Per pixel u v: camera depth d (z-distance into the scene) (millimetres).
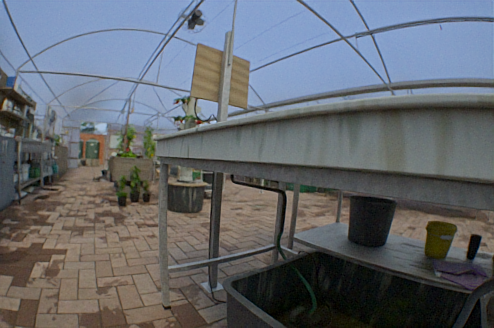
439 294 430
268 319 431
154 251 1469
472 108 107
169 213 2617
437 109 138
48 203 2122
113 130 8114
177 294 978
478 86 1554
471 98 101
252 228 2291
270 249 1205
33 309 502
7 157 1493
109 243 1450
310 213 3172
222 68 1047
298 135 278
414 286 518
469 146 113
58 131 5838
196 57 970
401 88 2624
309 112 250
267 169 346
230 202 3712
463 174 119
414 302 499
